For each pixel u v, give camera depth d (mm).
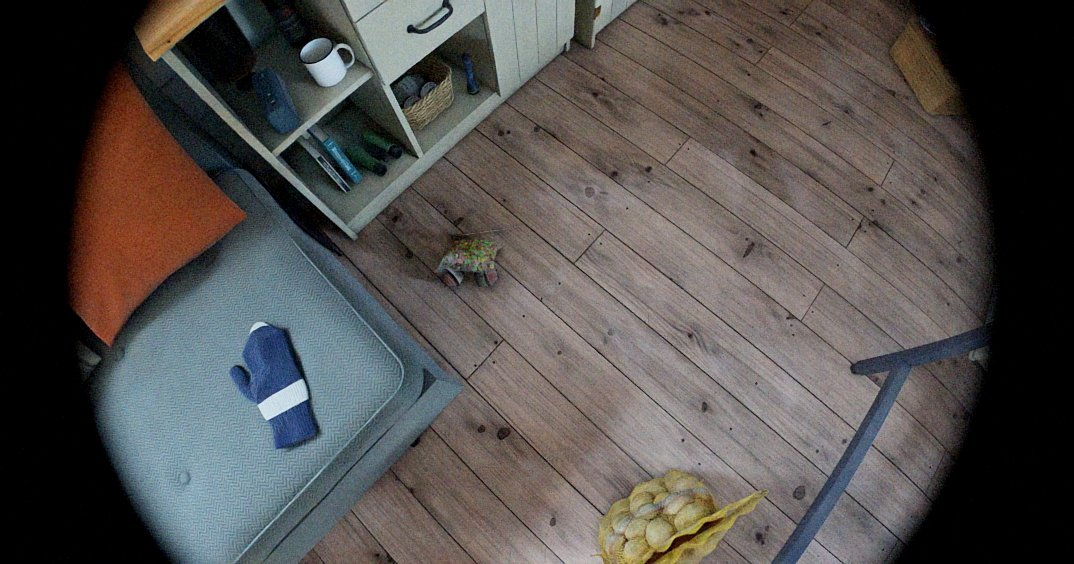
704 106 1365
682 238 1203
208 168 889
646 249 1197
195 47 742
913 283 1114
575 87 1419
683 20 1514
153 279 708
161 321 726
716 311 1124
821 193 1232
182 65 586
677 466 994
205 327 725
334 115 1324
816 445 986
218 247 791
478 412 1066
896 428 980
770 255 1171
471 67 1216
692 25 1503
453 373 1104
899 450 959
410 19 867
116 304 665
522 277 1188
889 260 1144
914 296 1100
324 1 792
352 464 700
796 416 1015
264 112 808
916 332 1064
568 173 1299
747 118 1341
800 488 954
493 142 1358
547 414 1056
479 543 957
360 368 689
